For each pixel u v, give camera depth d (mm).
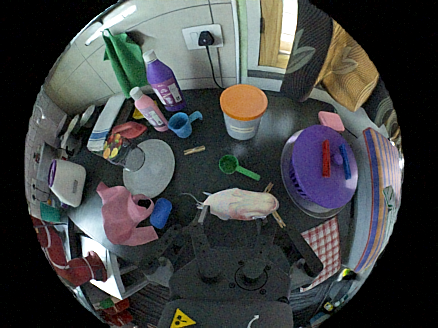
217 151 439
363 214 276
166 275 76
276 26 225
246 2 165
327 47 143
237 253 90
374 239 161
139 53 354
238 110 325
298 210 347
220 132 459
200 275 73
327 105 439
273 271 70
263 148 420
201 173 423
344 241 278
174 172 437
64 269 147
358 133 520
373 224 197
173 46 343
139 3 129
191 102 522
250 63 388
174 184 425
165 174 434
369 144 276
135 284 555
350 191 241
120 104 493
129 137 473
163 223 370
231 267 78
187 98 533
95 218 427
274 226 114
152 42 317
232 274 73
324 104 439
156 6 170
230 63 400
